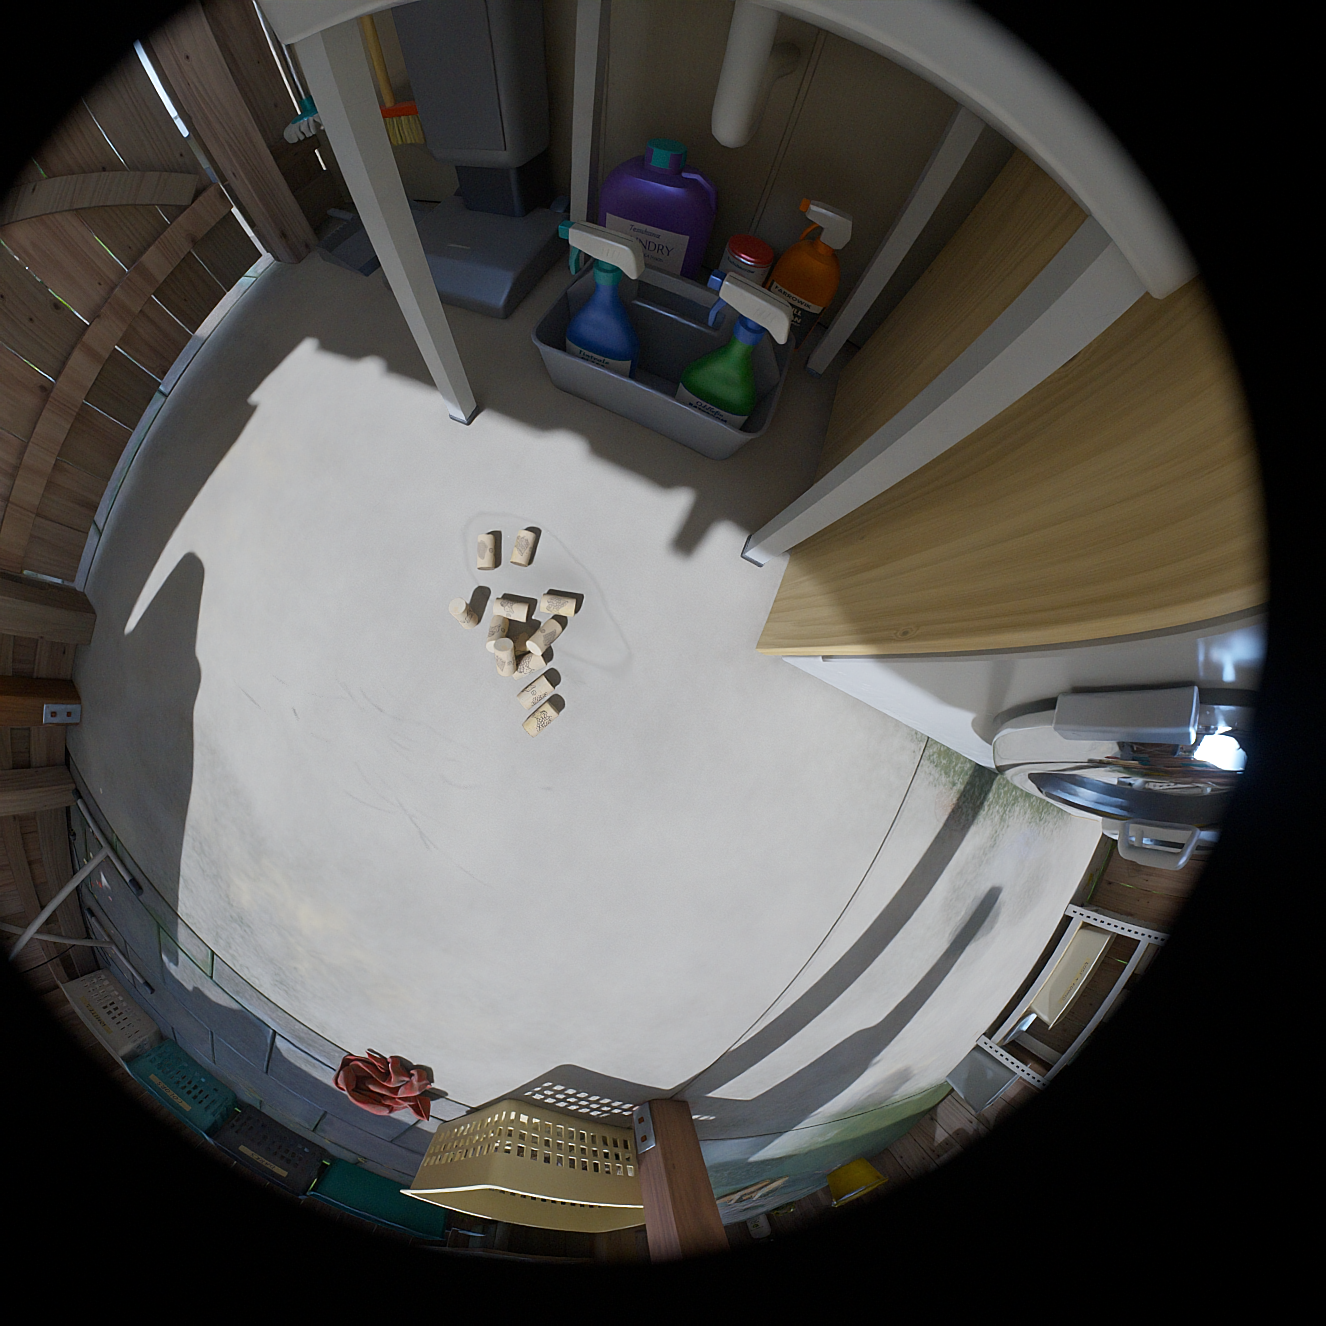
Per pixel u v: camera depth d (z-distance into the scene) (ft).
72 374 1.007
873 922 1.402
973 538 0.653
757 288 1.037
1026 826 1.430
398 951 1.400
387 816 1.556
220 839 1.465
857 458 0.910
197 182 1.060
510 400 1.933
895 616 0.862
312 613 1.728
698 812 1.576
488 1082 1.170
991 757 1.256
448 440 1.892
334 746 1.612
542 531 1.806
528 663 1.623
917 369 1.095
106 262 0.845
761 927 1.442
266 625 1.713
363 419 1.922
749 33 0.326
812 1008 1.281
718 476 1.862
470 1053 1.239
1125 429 0.227
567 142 1.587
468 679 1.684
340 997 1.287
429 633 1.719
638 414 1.807
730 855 1.532
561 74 1.111
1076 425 0.360
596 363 1.669
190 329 1.896
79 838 1.255
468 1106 1.087
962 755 1.581
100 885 1.170
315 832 1.521
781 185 1.362
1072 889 1.151
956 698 0.882
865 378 1.590
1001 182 0.444
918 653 0.836
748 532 1.812
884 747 1.613
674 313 1.524
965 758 1.576
